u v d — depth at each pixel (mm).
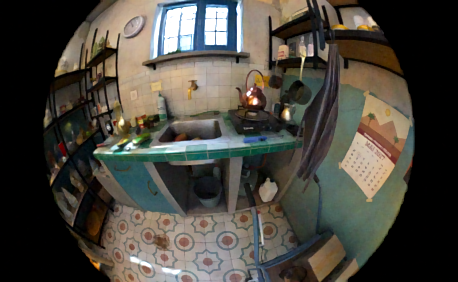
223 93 859
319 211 391
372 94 142
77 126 358
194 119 791
